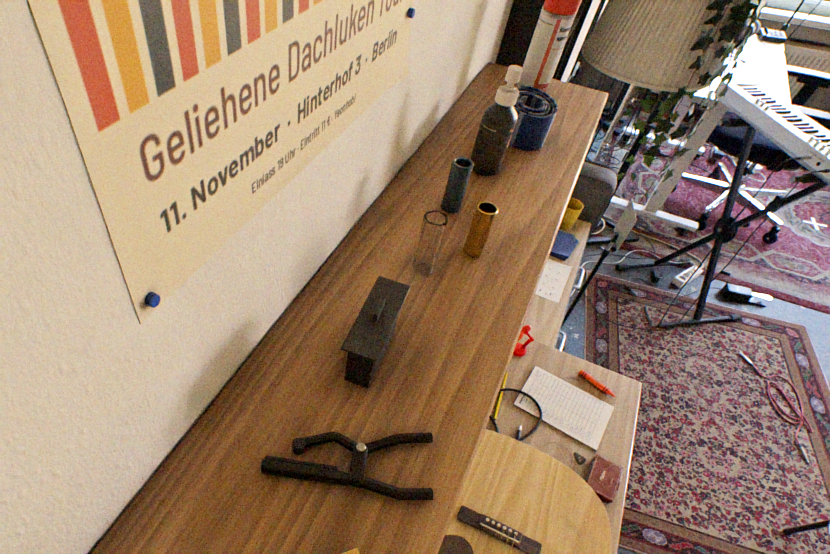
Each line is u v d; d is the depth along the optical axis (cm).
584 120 82.0
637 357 256.2
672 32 162.3
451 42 68.2
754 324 276.0
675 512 204.9
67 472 30.5
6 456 25.5
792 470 220.4
